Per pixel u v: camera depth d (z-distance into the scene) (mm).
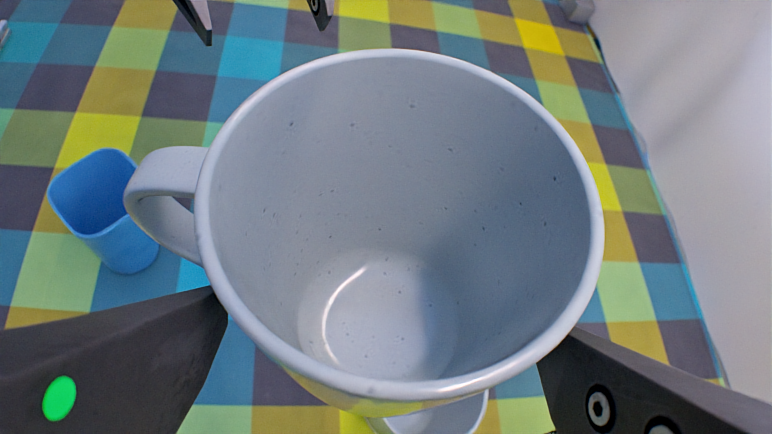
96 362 53
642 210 554
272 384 356
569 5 734
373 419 305
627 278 495
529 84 623
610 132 615
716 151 496
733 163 476
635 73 640
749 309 437
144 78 475
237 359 359
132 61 483
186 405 78
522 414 391
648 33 609
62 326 56
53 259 359
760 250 431
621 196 557
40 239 364
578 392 79
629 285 491
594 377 75
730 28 477
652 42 604
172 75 486
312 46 559
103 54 479
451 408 336
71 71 457
